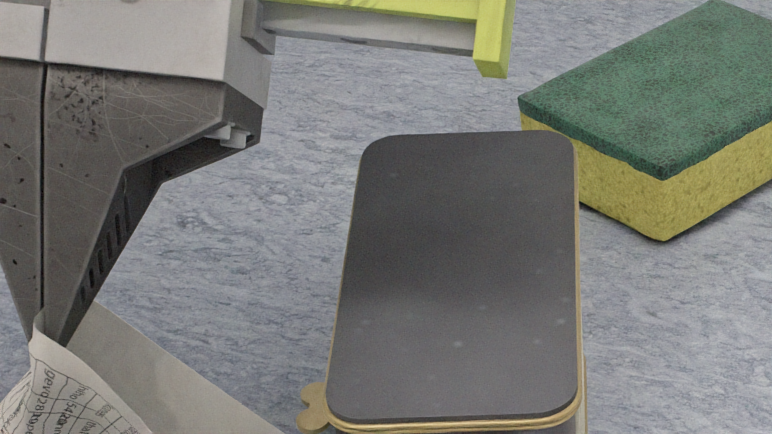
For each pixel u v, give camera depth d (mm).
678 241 557
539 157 452
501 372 386
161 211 577
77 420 371
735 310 529
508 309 403
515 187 442
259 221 572
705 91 565
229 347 522
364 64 648
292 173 593
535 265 416
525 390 381
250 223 571
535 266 416
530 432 380
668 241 557
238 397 504
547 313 402
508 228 428
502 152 454
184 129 348
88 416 370
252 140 376
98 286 371
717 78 571
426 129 612
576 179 447
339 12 359
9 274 359
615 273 545
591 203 566
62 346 368
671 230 548
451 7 354
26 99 348
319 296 540
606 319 527
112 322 380
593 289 539
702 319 526
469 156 453
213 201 581
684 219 549
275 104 628
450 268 416
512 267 416
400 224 431
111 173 352
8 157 352
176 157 377
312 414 424
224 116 349
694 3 677
